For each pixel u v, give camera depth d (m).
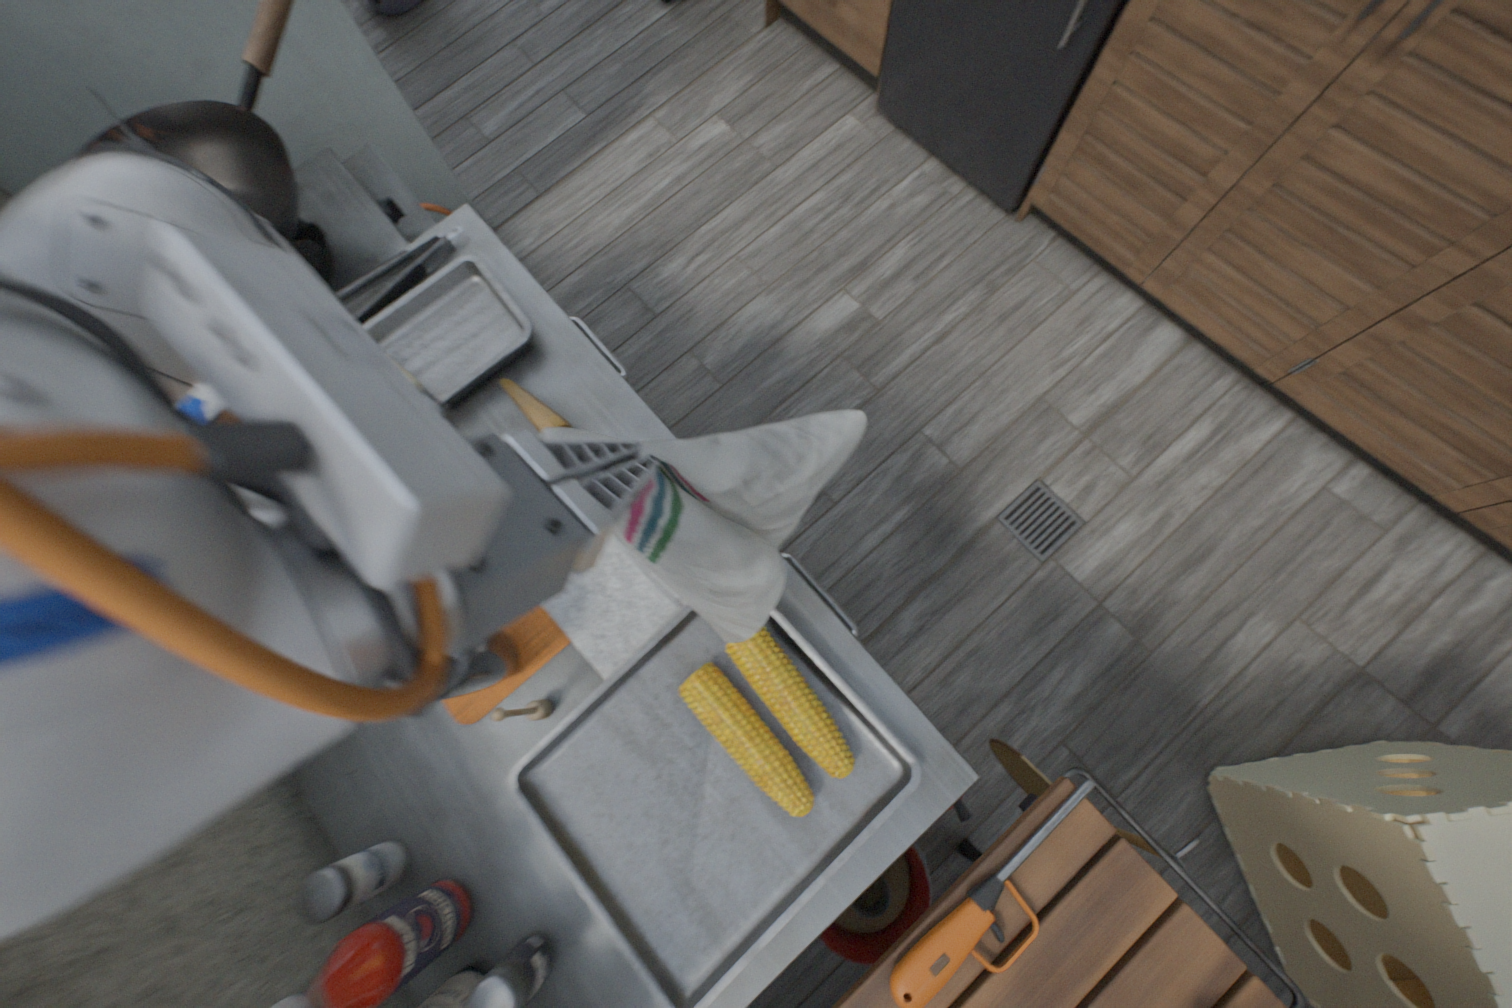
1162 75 1.153
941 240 1.647
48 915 0.125
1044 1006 0.506
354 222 0.944
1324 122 1.023
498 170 1.839
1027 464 1.461
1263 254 1.221
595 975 0.547
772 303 1.636
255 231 0.288
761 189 1.740
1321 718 1.268
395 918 0.484
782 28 1.897
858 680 0.597
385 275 0.763
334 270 0.922
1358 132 1.004
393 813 0.598
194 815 0.136
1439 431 1.195
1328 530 1.366
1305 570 1.347
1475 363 1.087
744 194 1.740
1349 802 0.958
